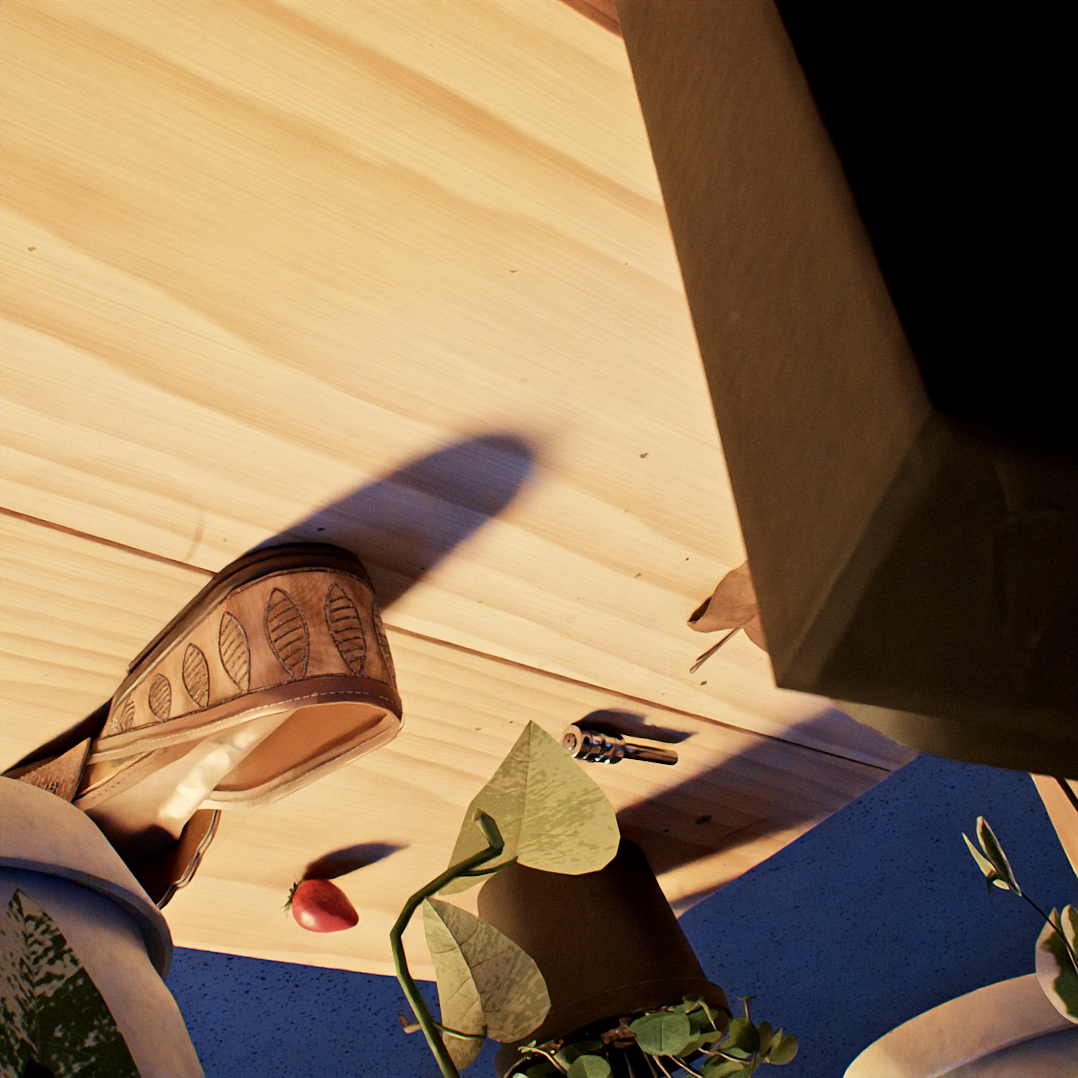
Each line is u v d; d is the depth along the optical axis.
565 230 0.518
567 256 0.526
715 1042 0.824
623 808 0.810
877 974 3.400
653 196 0.516
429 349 0.541
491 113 0.475
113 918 0.284
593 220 0.517
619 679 0.721
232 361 0.522
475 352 0.548
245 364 0.525
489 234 0.511
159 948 0.302
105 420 0.526
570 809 0.377
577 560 0.648
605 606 0.677
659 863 0.867
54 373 0.506
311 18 0.435
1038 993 0.503
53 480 0.540
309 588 0.586
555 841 0.368
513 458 0.593
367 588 0.606
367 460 0.574
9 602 0.580
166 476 0.553
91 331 0.497
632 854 0.827
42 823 0.279
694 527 0.652
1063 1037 0.496
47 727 0.640
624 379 0.577
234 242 0.486
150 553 0.583
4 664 0.605
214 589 0.596
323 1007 2.814
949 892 3.166
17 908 0.238
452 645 0.671
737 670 0.741
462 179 0.491
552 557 0.643
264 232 0.487
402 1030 2.973
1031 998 0.501
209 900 0.775
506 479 0.601
